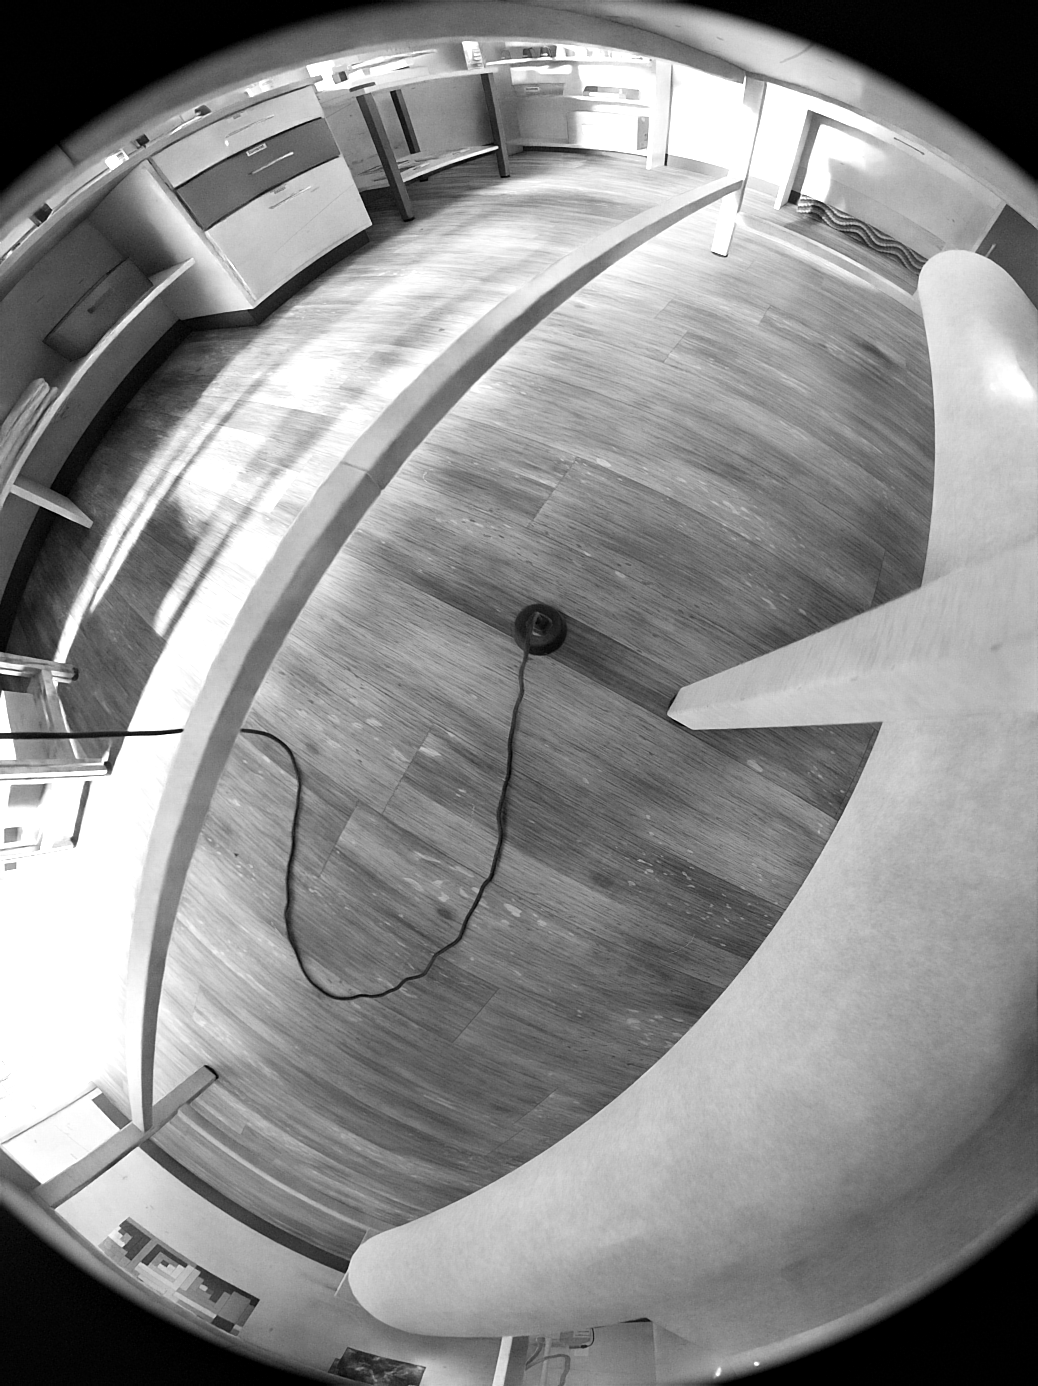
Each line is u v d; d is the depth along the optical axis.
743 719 0.380
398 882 0.634
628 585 0.643
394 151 0.678
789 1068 0.150
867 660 0.169
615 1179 0.161
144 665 0.729
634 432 0.667
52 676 0.657
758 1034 0.189
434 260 0.790
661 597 0.636
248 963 0.645
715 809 0.600
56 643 0.794
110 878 0.700
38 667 0.615
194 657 0.712
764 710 0.316
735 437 0.649
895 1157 0.062
